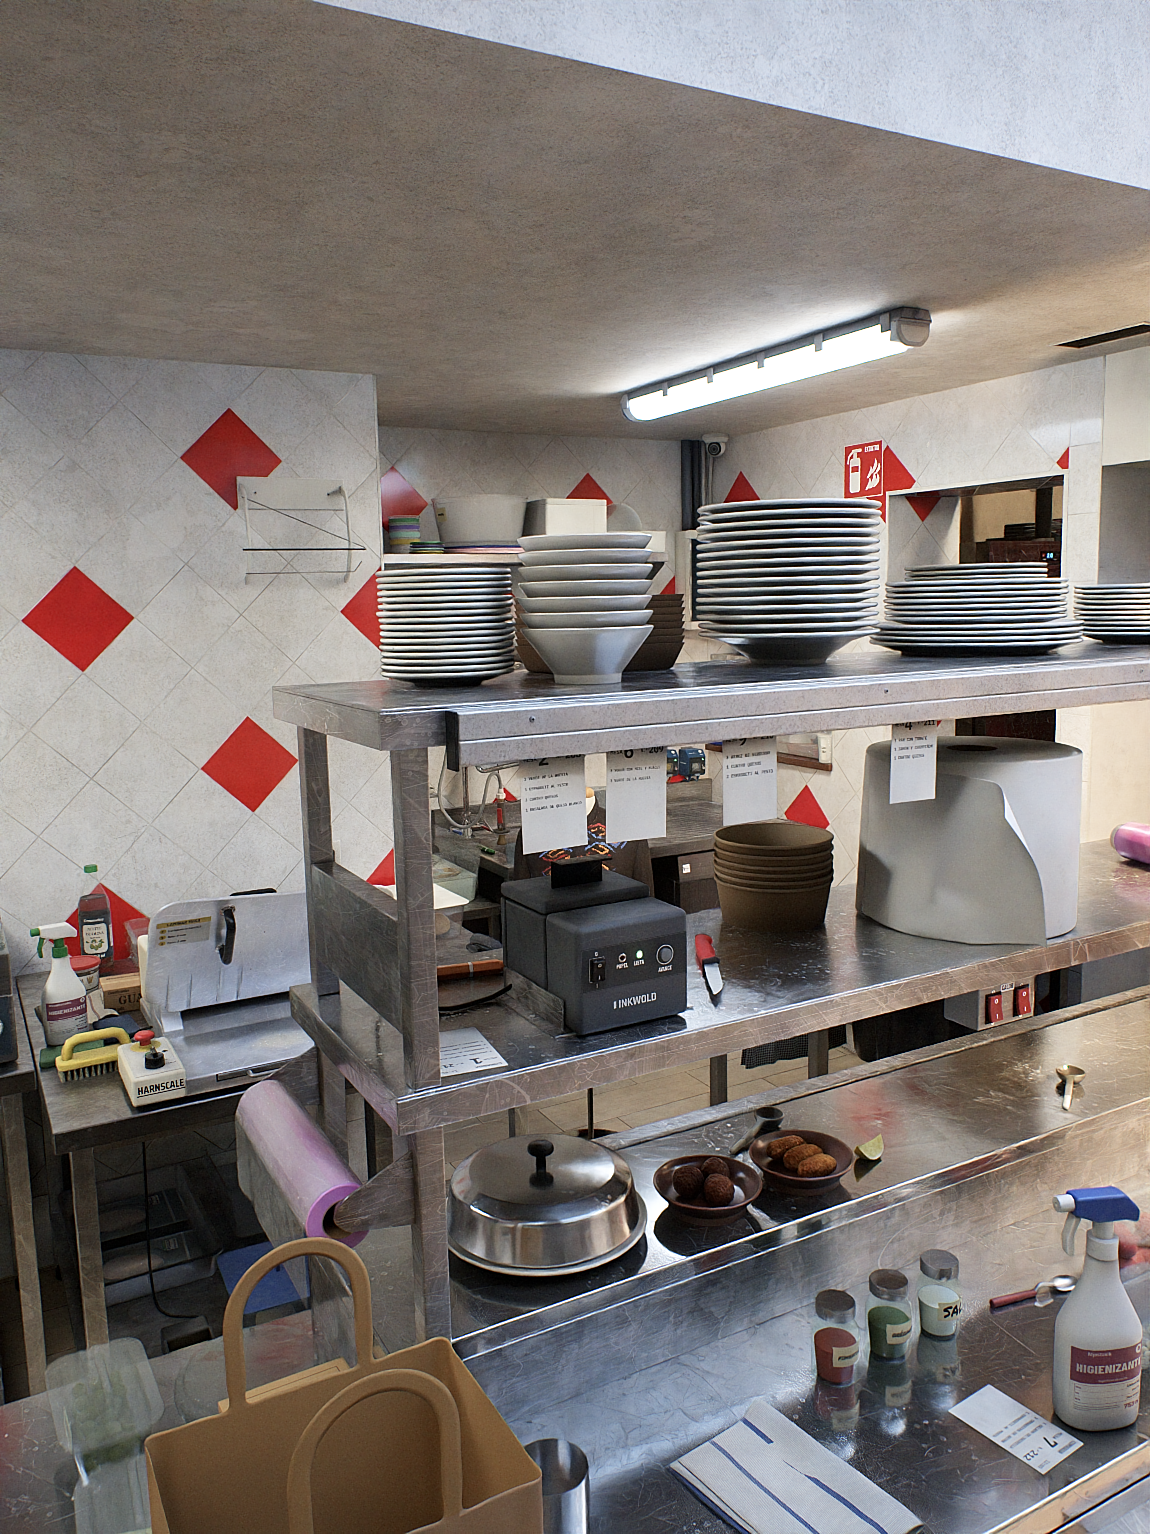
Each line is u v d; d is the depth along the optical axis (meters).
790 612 1.553
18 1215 2.481
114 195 1.863
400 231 2.082
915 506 4.226
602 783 5.021
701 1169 1.547
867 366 3.446
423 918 1.140
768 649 1.596
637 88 1.518
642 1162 1.656
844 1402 1.335
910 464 4.054
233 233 2.070
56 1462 1.270
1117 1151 1.804
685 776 5.226
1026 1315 1.486
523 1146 1.530
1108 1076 1.906
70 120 1.573
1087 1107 1.795
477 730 1.117
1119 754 3.581
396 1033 1.316
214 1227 3.022
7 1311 3.012
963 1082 1.897
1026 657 1.647
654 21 1.478
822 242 2.209
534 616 1.312
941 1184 1.616
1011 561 4.937
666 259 2.297
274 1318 2.555
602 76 1.480
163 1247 2.891
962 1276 1.574
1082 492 3.464
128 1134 2.204
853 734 4.424
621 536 1.286
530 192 1.898
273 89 1.494
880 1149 1.655
